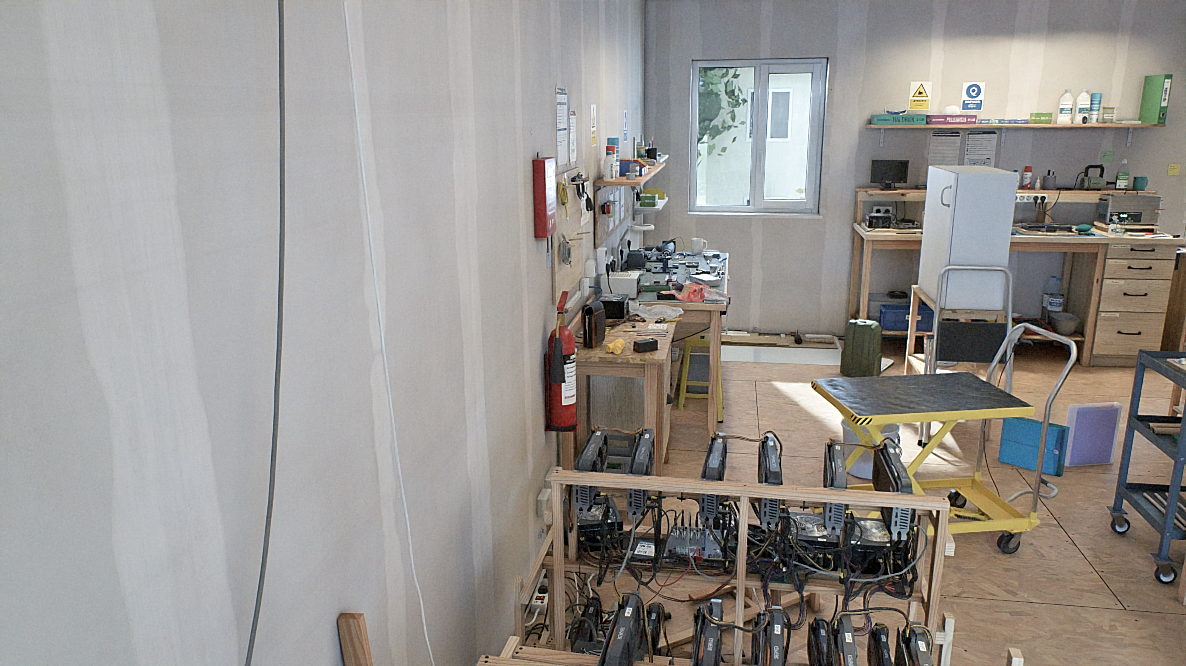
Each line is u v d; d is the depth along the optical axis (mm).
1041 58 5974
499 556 2686
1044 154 6127
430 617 2060
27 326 845
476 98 2285
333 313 1499
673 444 4579
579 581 3260
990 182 4271
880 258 6498
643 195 5899
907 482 2000
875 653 2219
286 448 1354
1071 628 2942
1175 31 5800
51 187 869
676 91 6430
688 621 3000
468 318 2281
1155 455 4383
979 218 4322
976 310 4426
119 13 956
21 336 838
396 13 1730
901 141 6261
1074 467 4246
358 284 1596
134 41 981
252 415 1253
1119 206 5791
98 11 924
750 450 4491
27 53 834
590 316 3446
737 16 6226
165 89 1037
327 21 1441
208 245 1133
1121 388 5420
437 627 2114
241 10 1190
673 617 3024
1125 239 5590
